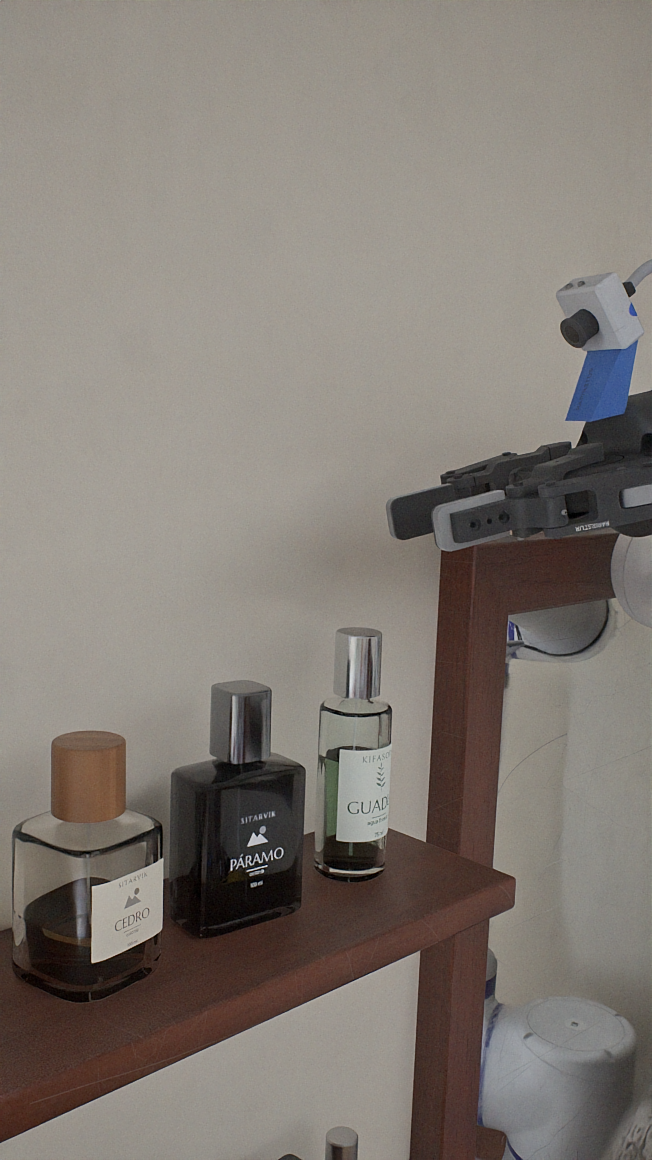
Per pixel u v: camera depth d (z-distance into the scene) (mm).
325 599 701
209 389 617
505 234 775
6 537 544
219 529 635
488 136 749
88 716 590
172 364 597
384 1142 817
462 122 730
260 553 658
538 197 795
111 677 597
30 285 535
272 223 632
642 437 573
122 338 574
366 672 628
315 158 647
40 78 525
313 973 545
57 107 532
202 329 608
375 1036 793
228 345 622
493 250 768
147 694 615
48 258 540
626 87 851
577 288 570
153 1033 481
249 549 652
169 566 614
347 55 654
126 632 600
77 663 581
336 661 635
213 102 593
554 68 788
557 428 848
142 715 614
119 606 595
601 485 523
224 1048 692
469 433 777
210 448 622
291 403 659
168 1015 494
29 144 525
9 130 518
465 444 775
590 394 581
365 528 717
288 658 685
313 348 666
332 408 683
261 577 661
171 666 624
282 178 632
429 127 709
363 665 627
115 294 568
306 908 605
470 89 731
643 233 894
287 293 646
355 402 696
